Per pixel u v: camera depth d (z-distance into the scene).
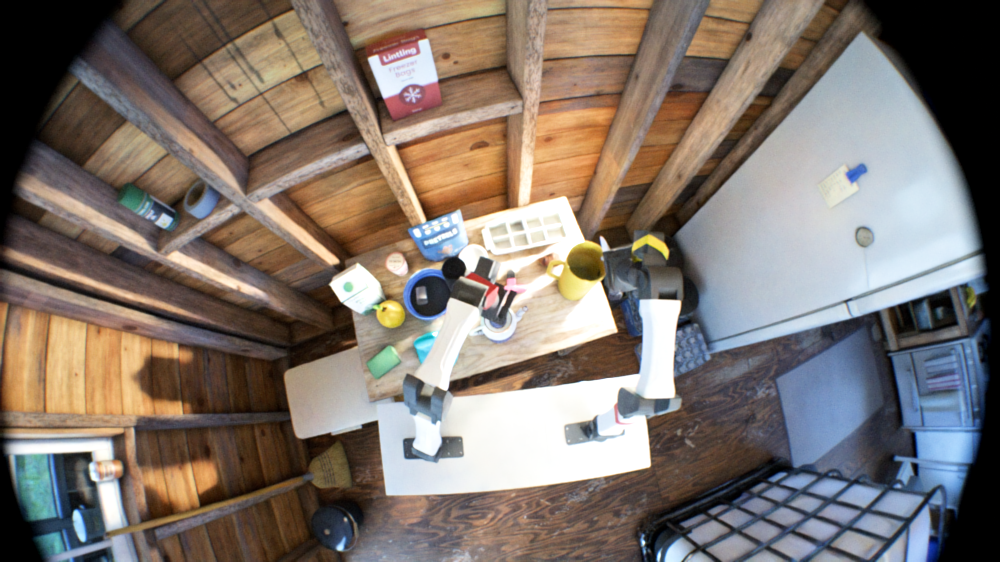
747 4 0.468
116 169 0.459
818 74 0.603
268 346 1.699
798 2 0.355
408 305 1.090
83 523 1.071
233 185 0.615
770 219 0.986
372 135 0.649
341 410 1.461
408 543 1.681
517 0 0.444
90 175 0.408
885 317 1.604
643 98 0.751
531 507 1.694
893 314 1.644
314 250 1.034
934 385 1.131
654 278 0.516
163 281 0.946
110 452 0.639
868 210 0.551
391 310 0.998
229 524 1.110
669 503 1.644
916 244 0.418
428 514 1.712
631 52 0.677
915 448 1.436
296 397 1.483
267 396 1.747
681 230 1.635
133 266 0.791
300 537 1.570
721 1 0.478
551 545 1.643
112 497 0.587
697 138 1.019
